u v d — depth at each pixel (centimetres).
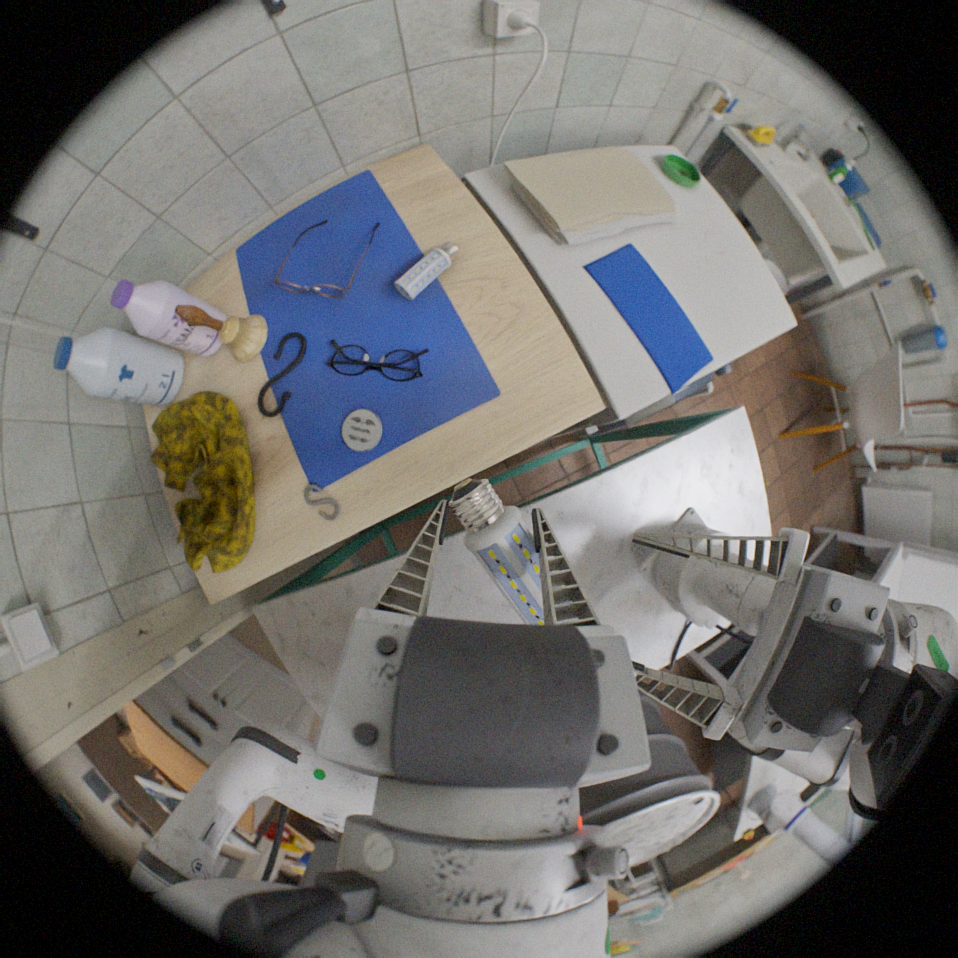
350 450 42.1
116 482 35.1
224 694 100.4
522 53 22.1
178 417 37.7
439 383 41.5
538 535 17.1
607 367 46.2
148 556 37.6
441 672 6.1
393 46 16.8
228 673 113.5
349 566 134.9
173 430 38.9
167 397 40.3
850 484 129.1
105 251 20.2
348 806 17.2
